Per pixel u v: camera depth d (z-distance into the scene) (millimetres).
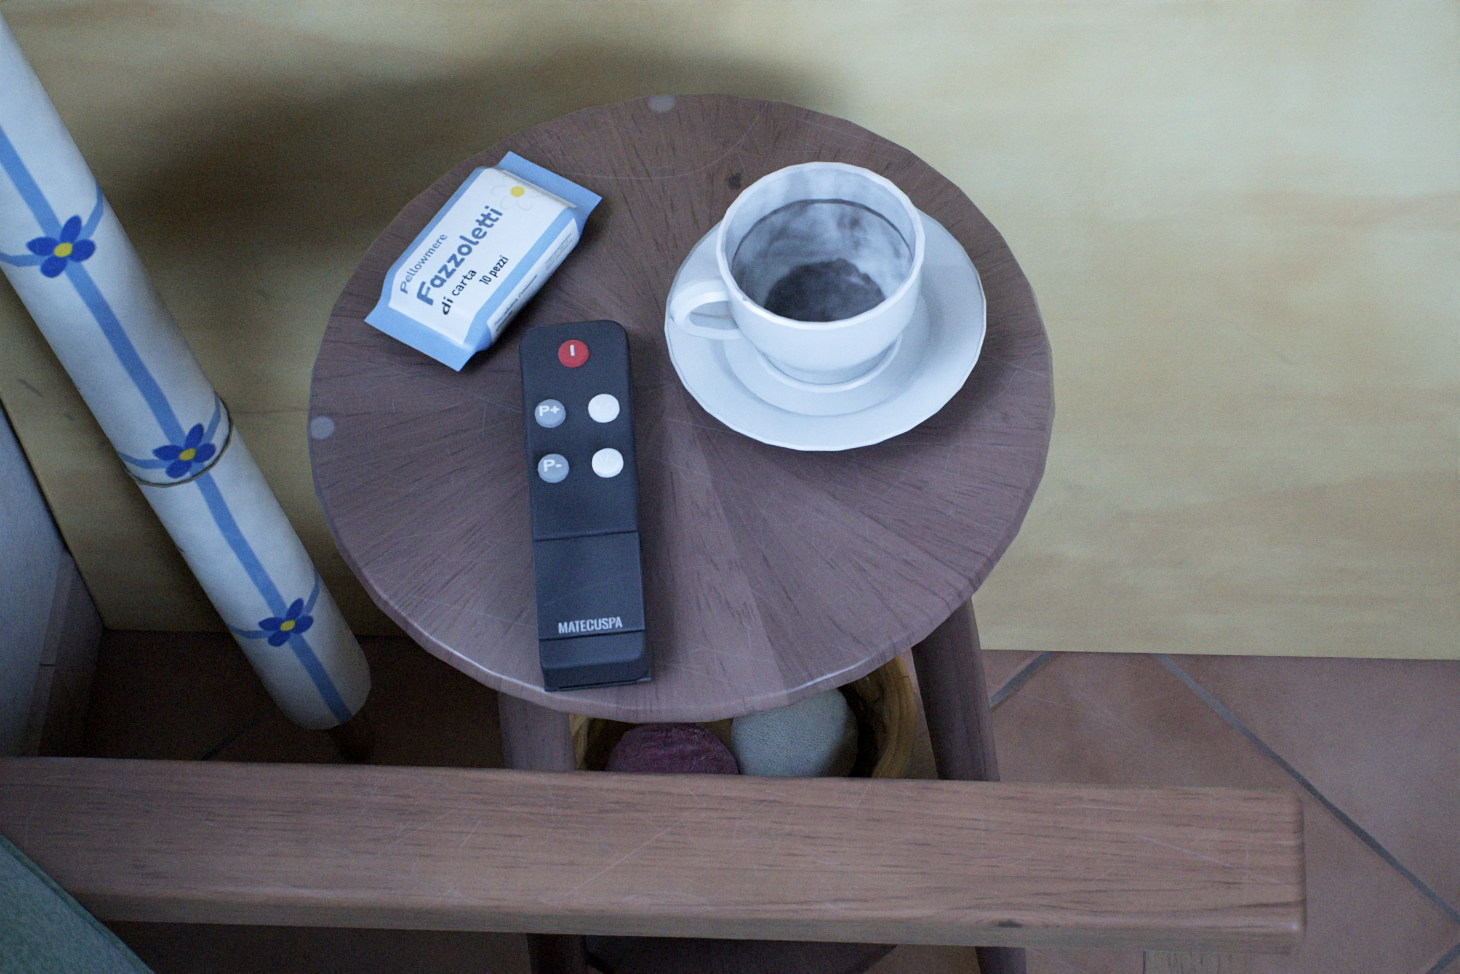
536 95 1589
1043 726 2002
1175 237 1657
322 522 1943
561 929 1312
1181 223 1646
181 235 1704
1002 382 1416
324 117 1613
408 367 1437
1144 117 1576
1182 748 1988
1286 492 1854
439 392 1429
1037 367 1419
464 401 1426
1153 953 1333
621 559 1354
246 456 1752
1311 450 1816
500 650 1358
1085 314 1718
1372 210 1628
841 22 1530
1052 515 1890
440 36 1555
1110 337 1735
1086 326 1727
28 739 1945
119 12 1553
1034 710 2008
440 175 1647
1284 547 1905
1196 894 1283
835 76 1563
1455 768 1971
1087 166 1611
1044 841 1299
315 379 1437
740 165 1487
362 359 1441
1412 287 1681
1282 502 1864
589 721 1738
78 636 2021
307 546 1968
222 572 1790
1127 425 1805
